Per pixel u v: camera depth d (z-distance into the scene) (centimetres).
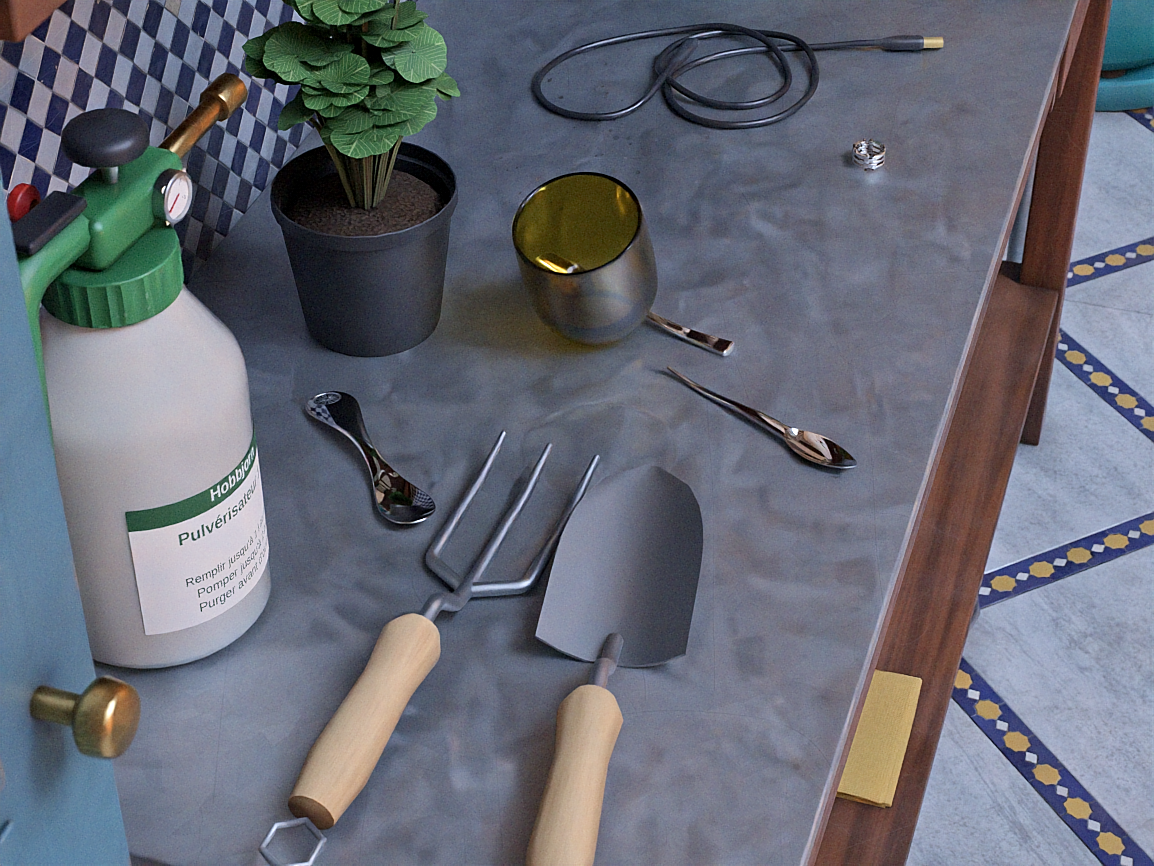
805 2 168.9
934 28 165.6
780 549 119.6
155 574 107.9
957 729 226.4
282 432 127.8
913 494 123.2
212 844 103.5
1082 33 229.6
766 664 112.7
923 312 136.9
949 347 134.0
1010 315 245.1
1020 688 231.0
